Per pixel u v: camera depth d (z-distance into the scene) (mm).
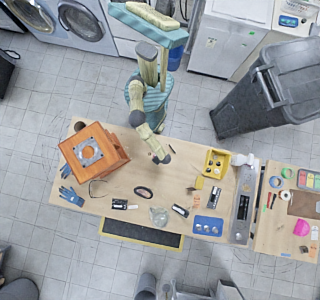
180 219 1186
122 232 1979
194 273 1951
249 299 1931
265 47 1010
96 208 1180
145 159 1226
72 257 1935
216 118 1974
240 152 2123
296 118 956
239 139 2141
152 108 1105
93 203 1183
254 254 1991
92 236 1967
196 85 2206
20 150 2055
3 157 2040
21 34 2227
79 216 1988
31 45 2212
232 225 1142
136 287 1917
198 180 1186
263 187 1203
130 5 437
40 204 1991
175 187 1210
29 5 1559
